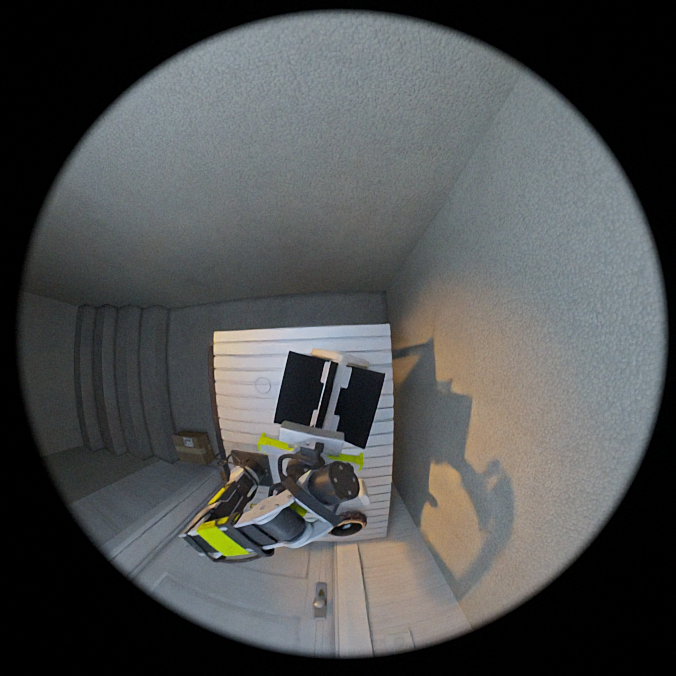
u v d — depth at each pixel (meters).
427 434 0.789
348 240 0.832
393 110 0.224
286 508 0.186
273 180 0.449
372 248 0.904
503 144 0.187
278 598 0.262
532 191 0.184
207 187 0.397
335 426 0.490
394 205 0.595
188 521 0.609
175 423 1.314
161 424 1.142
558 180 0.114
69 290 0.453
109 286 0.695
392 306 1.352
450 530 0.401
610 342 0.090
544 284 0.230
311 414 0.501
